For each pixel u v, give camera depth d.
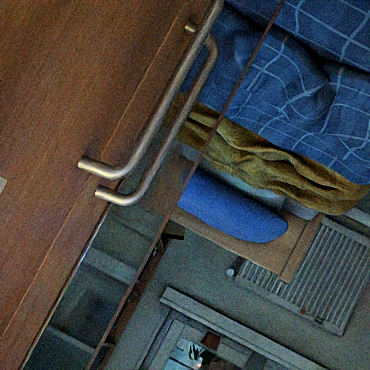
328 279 4.533
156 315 4.583
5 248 0.466
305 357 4.585
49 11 0.352
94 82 0.473
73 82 0.434
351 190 2.416
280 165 2.488
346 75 1.638
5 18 0.313
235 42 0.923
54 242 0.576
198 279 4.613
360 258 4.558
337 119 1.832
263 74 1.798
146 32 0.531
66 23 0.380
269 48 1.701
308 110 1.747
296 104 1.758
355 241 4.570
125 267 0.972
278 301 4.509
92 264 0.744
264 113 2.109
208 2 0.679
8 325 0.568
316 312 4.510
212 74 0.875
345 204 2.701
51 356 0.778
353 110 1.792
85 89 0.462
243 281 4.515
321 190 2.492
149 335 4.570
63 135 0.465
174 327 4.709
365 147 1.890
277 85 1.813
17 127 0.386
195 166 1.192
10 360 0.629
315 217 3.305
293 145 2.226
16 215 0.455
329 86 1.711
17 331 0.602
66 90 0.430
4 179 0.403
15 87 0.358
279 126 2.150
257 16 0.995
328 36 1.539
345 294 4.527
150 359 4.704
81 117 0.483
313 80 1.654
